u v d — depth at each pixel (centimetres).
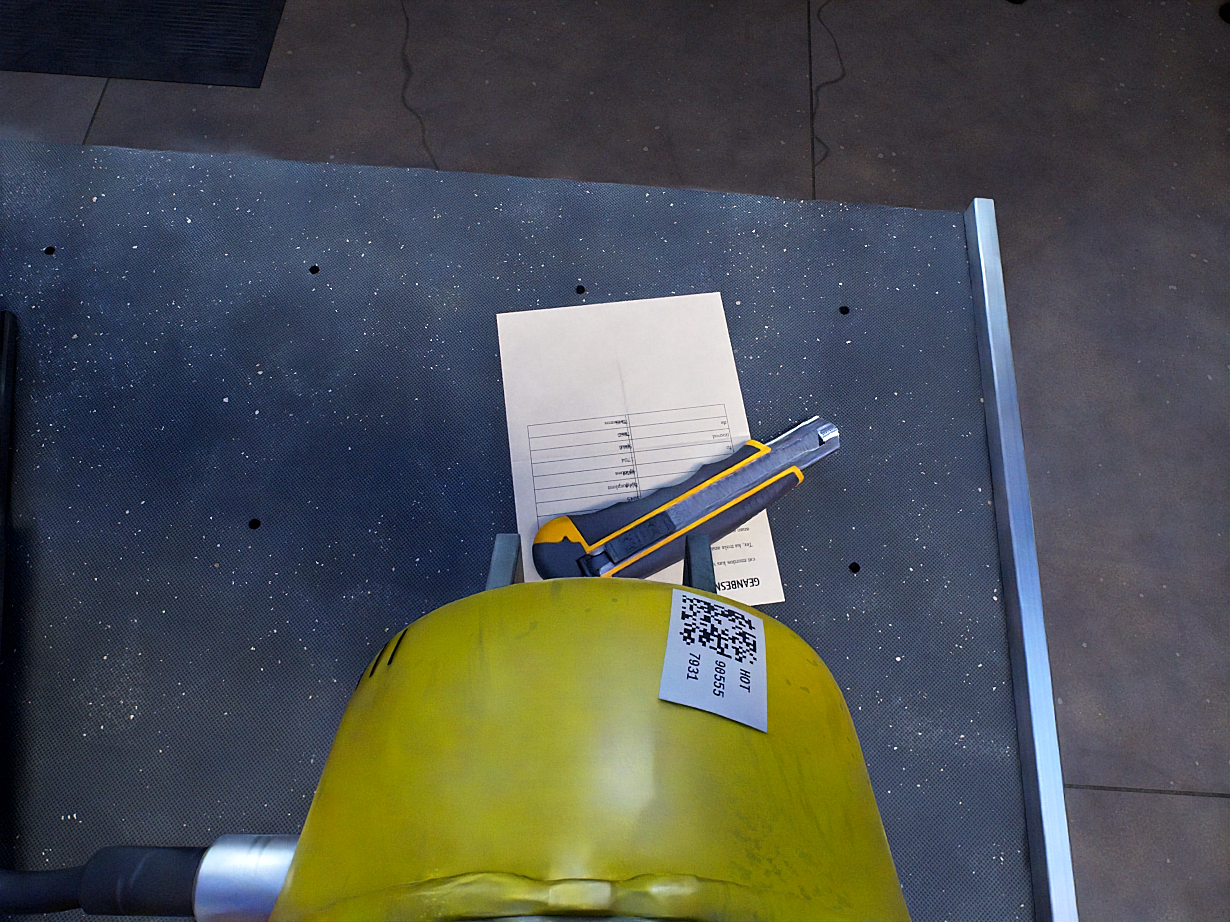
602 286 45.3
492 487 40.9
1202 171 159.8
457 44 163.8
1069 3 175.0
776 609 39.3
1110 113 164.2
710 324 44.7
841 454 42.2
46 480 40.1
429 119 156.7
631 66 163.5
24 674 36.8
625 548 38.1
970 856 35.7
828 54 166.8
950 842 35.9
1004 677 38.5
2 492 39.0
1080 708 121.9
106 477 40.3
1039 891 34.8
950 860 35.6
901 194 154.7
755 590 39.5
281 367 42.8
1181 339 145.7
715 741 9.0
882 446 42.5
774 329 44.8
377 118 156.4
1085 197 156.3
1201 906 112.8
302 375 42.7
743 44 166.8
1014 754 37.3
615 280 45.5
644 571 38.1
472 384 42.9
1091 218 154.5
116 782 35.4
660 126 158.3
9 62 157.3
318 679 37.3
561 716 9.0
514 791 8.3
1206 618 127.6
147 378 42.3
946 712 37.8
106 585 38.4
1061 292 148.2
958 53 168.3
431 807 8.3
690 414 42.7
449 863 7.7
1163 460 137.0
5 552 38.8
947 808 36.4
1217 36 173.3
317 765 36.0
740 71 164.2
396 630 38.2
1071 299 147.8
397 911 6.3
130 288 44.1
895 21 170.9
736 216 47.3
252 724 36.5
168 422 41.4
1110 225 154.1
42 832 34.6
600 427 42.2
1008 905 35.0
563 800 8.1
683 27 167.9
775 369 43.9
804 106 161.5
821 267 46.3
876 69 165.8
